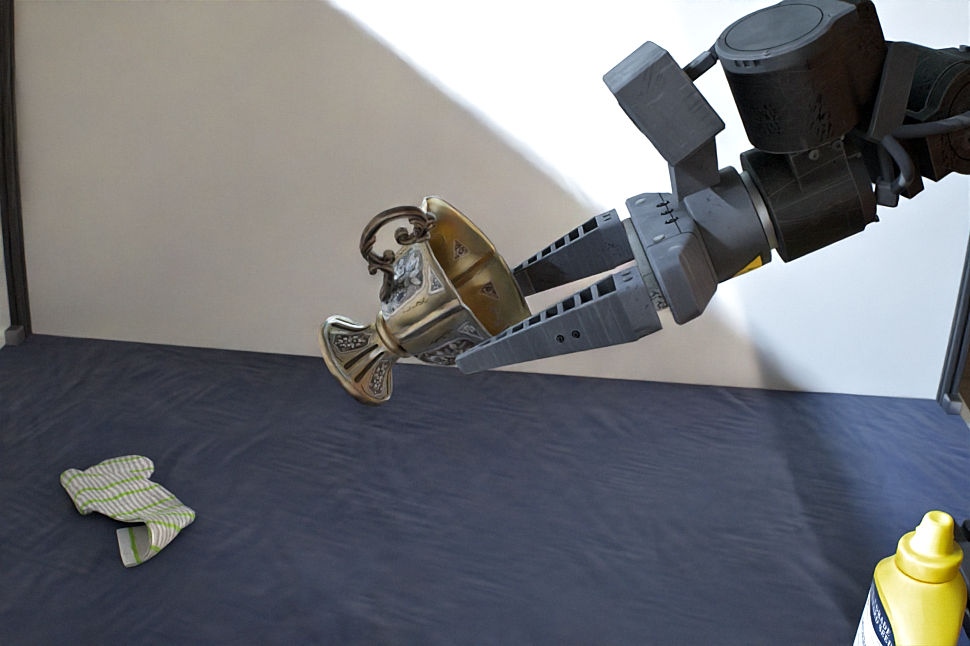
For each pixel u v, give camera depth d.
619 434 1.097
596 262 0.594
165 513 0.873
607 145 1.123
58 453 0.975
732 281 1.173
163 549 0.851
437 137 1.126
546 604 0.827
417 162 1.137
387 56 1.096
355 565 0.857
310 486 0.964
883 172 0.513
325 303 1.199
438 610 0.810
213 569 0.833
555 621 0.807
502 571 0.864
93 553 0.834
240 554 0.856
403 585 0.837
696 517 0.957
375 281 1.188
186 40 1.094
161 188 1.156
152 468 0.961
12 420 1.025
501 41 1.087
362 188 1.149
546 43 1.086
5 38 1.075
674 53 1.085
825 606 0.837
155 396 1.102
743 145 1.117
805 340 1.195
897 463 1.067
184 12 1.083
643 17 1.072
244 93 1.114
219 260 1.185
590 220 0.613
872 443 1.106
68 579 0.797
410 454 1.032
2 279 1.172
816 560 0.899
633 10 1.070
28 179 1.156
